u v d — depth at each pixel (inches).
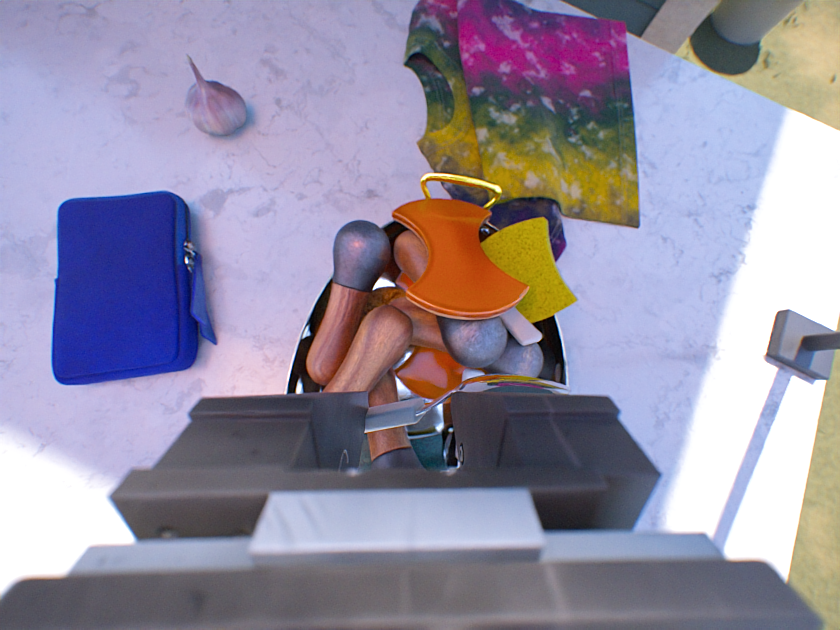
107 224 11.95
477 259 10.36
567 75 16.52
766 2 52.35
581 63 16.75
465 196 14.62
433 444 11.32
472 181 11.91
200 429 2.59
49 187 13.42
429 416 12.61
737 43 58.17
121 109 14.40
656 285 14.61
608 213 15.02
